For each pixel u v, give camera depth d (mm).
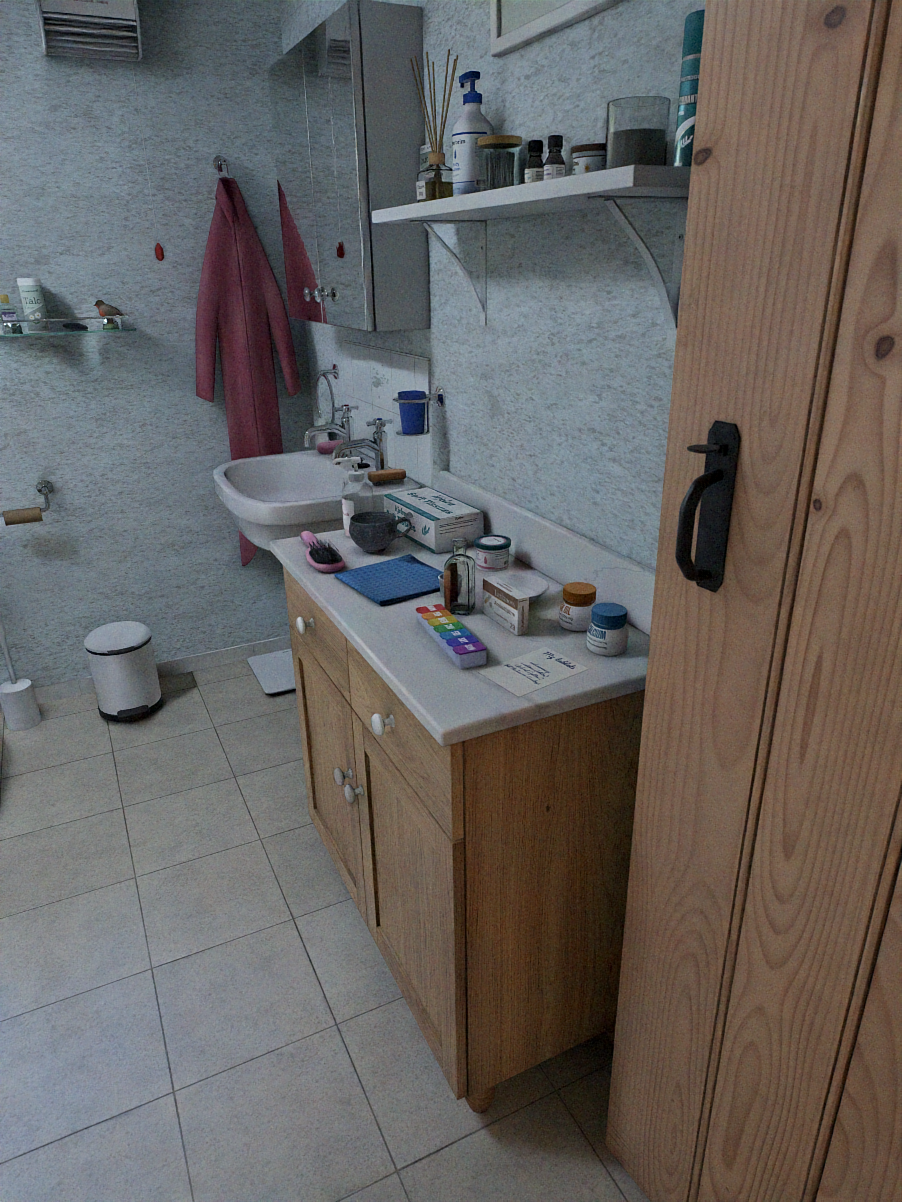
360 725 1393
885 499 666
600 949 1314
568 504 1435
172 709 2632
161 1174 1280
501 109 1395
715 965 974
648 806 1016
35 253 2253
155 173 2314
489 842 1116
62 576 2580
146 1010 1564
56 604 2601
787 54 653
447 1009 1245
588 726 1123
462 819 1080
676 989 1049
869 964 783
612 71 1131
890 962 761
